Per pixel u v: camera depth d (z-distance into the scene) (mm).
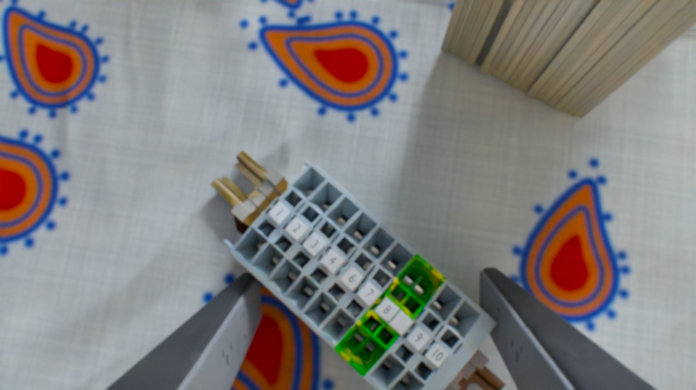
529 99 173
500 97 173
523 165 169
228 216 168
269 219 135
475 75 175
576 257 163
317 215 142
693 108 171
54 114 176
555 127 171
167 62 178
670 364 157
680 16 113
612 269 162
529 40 147
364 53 177
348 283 130
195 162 172
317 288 134
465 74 175
